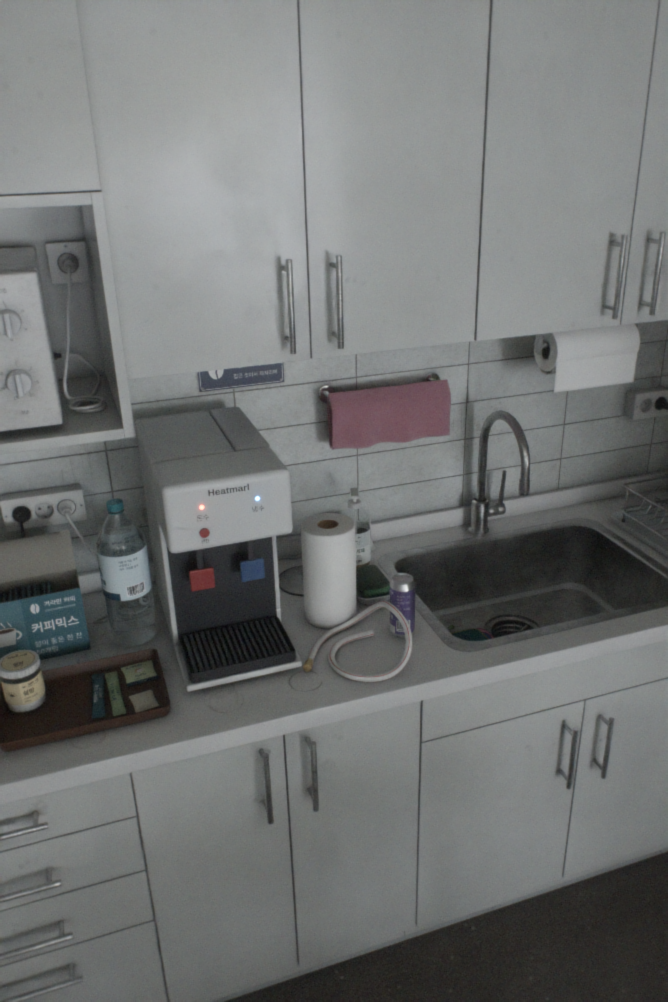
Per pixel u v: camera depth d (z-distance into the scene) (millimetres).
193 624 1652
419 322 1587
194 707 1513
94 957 1612
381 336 1572
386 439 1941
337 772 1635
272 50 1317
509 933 2021
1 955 1482
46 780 1366
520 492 1898
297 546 2044
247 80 1322
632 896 2109
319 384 1916
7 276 1263
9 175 1194
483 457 2061
